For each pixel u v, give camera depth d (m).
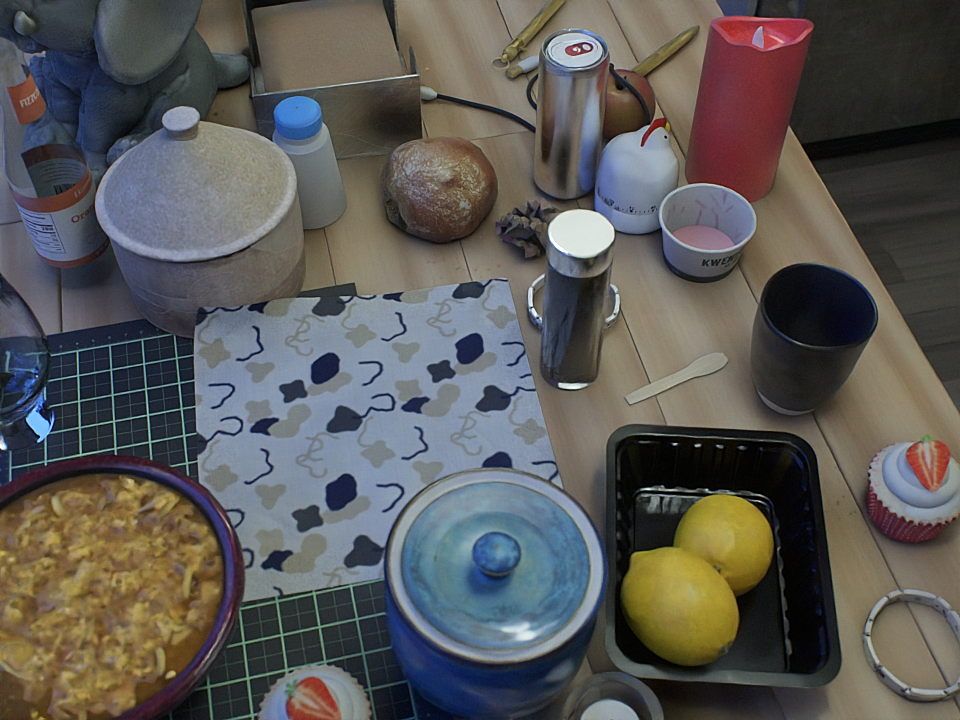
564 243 0.825
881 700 0.780
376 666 0.792
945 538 0.855
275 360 0.950
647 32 1.216
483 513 0.725
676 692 0.784
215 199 0.890
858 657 0.799
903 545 0.851
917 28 2.360
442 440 0.906
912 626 0.813
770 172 1.047
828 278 0.884
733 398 0.931
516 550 0.691
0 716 0.692
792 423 0.917
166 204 0.886
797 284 0.894
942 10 2.339
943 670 0.794
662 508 0.870
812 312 0.913
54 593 0.738
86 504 0.779
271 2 1.167
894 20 2.330
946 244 2.490
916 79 2.468
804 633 0.786
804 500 0.828
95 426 0.912
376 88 1.044
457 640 0.668
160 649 0.715
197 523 0.770
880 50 2.383
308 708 0.701
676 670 0.741
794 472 0.846
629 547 0.844
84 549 0.756
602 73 0.963
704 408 0.926
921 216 2.541
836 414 0.922
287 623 0.811
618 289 1.001
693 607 0.724
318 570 0.835
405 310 0.985
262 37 1.131
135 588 0.741
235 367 0.945
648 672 0.740
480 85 1.165
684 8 1.241
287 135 0.977
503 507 0.727
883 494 0.830
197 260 0.888
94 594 0.738
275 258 0.932
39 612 0.732
